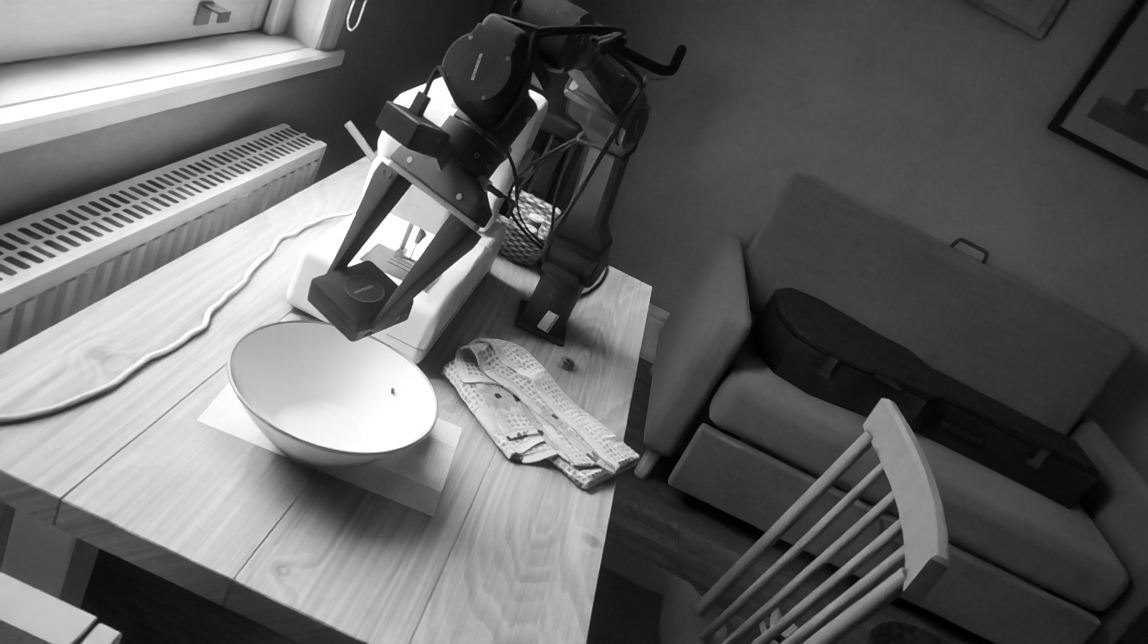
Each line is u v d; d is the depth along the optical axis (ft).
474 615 2.565
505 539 2.914
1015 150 9.558
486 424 3.386
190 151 4.557
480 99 2.356
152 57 4.083
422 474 3.011
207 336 3.143
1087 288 9.981
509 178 4.209
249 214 4.614
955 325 9.528
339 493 2.753
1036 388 9.658
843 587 8.454
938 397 8.406
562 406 3.614
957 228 9.937
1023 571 8.056
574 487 3.347
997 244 9.941
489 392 3.512
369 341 3.097
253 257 3.759
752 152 9.942
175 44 4.372
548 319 4.298
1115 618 8.230
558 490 3.284
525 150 4.218
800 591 8.071
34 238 3.181
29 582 2.721
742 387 7.815
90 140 3.661
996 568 8.135
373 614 2.405
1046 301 9.375
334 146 6.785
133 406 2.681
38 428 2.445
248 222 4.006
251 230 3.955
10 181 3.294
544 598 2.755
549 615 2.701
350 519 2.677
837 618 3.368
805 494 4.365
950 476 8.053
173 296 3.260
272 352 2.926
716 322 7.748
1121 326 10.083
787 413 7.827
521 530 2.990
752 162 9.982
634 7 9.560
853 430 7.970
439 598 2.561
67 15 3.538
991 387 9.723
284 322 2.959
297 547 2.490
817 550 8.249
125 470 2.454
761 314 9.122
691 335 8.389
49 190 3.553
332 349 3.066
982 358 9.619
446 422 3.339
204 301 3.320
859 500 8.089
